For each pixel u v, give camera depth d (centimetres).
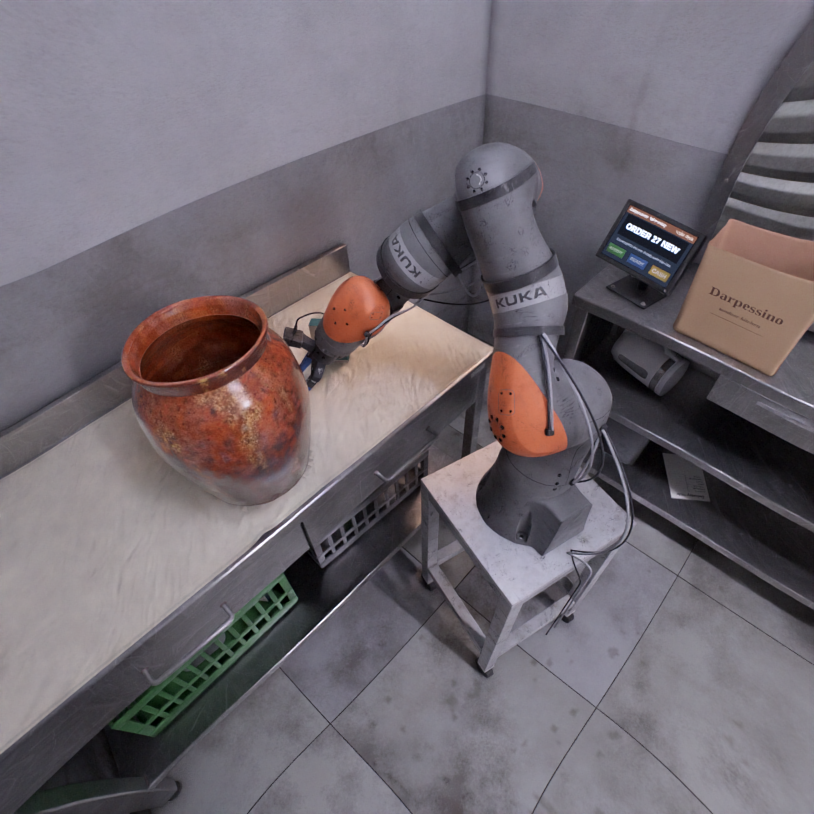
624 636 160.5
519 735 141.6
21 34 82.3
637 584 172.9
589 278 188.4
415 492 176.9
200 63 99.2
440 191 182.6
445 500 119.7
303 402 92.5
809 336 128.6
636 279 147.0
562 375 85.6
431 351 135.3
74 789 98.7
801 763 138.5
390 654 159.8
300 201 138.7
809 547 158.4
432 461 186.1
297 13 108.5
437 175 176.6
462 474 124.8
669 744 138.2
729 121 126.6
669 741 138.6
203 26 96.5
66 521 100.8
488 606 169.8
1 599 89.5
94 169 95.0
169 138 102.9
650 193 153.0
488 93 171.3
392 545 163.0
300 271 148.3
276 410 84.8
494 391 87.5
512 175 74.3
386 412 120.1
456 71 155.7
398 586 175.5
